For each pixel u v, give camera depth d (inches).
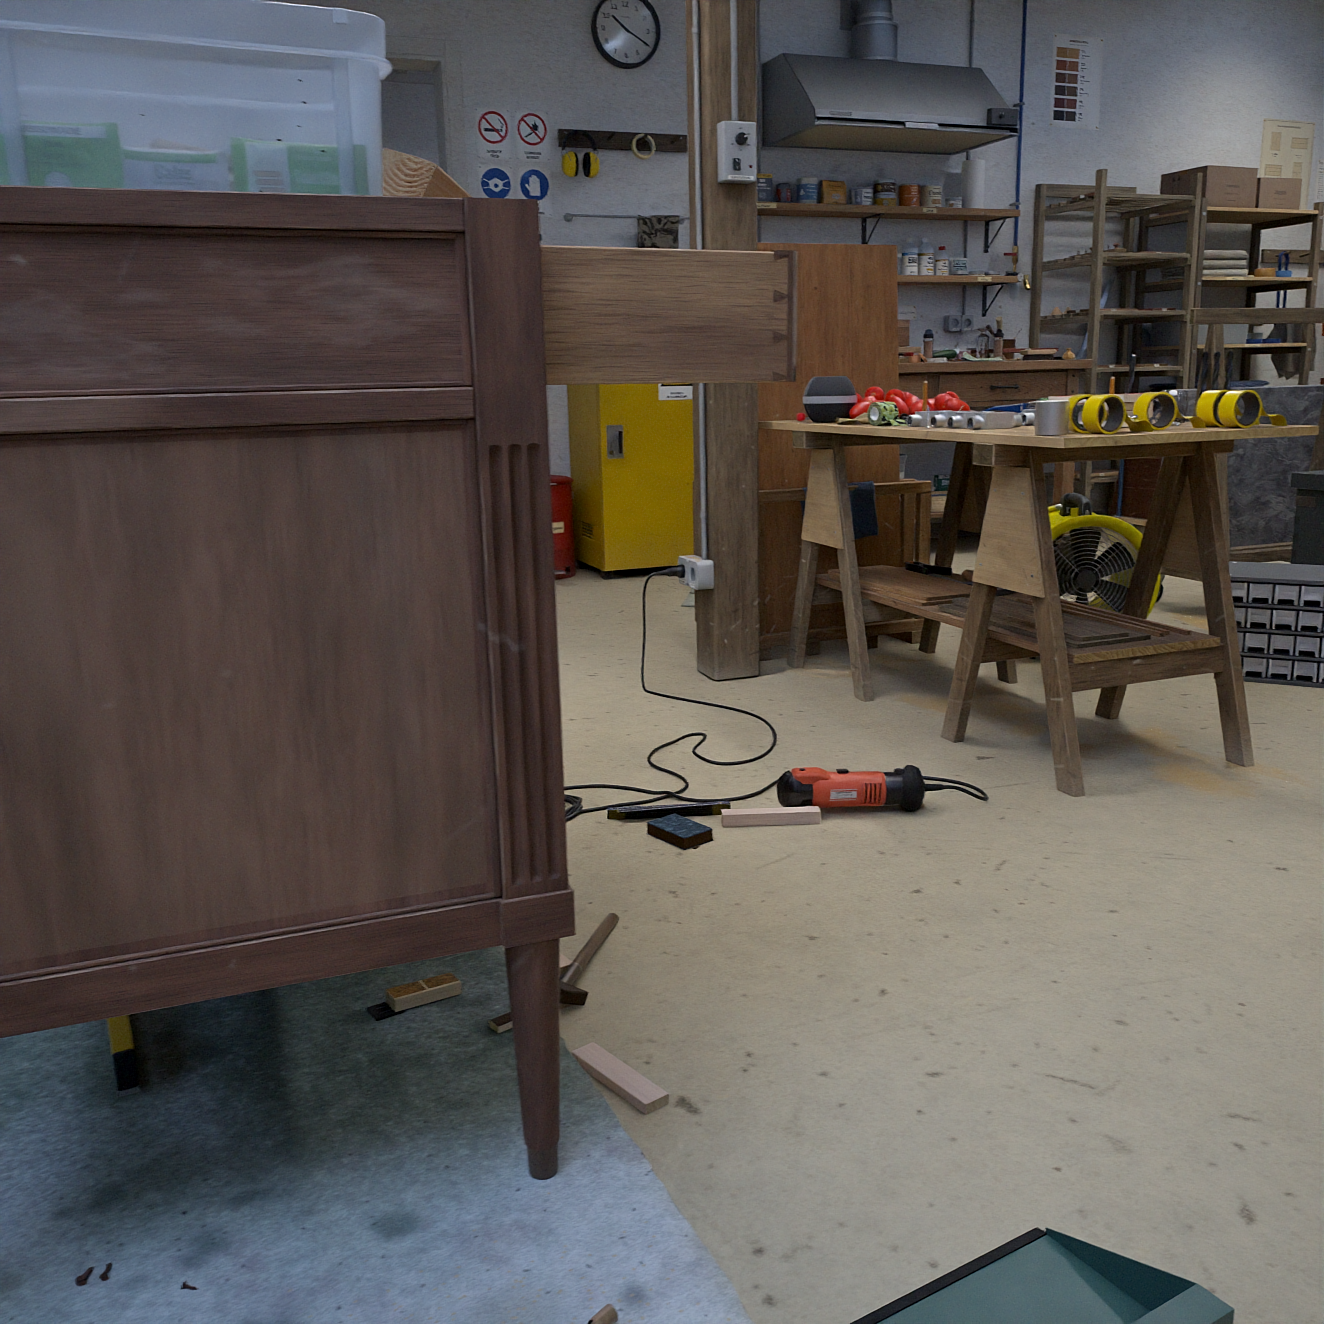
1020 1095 55.87
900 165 224.82
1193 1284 41.07
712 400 126.08
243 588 38.00
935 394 208.29
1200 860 81.88
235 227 35.77
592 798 96.87
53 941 38.09
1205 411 96.14
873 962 68.81
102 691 37.14
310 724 39.58
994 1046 59.97
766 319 44.53
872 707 121.26
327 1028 57.82
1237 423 93.86
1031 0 227.54
